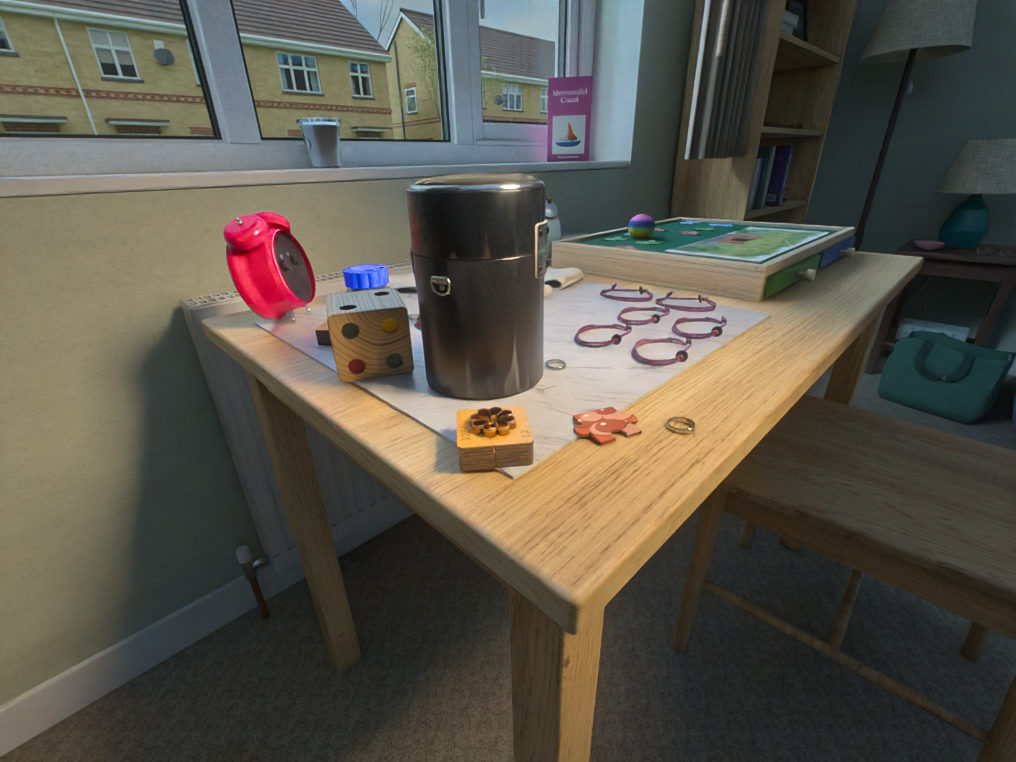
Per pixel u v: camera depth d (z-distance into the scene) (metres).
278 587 1.110
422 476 0.304
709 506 0.787
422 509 0.304
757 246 0.796
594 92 1.630
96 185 0.701
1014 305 2.021
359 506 1.110
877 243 2.285
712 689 0.888
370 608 1.071
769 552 1.191
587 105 1.433
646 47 1.496
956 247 1.884
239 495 0.992
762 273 0.630
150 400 0.827
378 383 0.430
